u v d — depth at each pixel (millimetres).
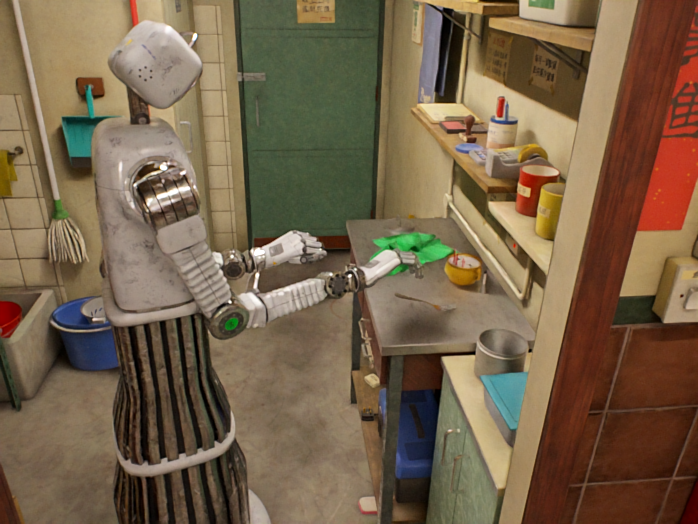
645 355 843
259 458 2248
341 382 2674
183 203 1010
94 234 2719
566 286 800
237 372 2727
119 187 1067
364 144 3632
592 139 722
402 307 1633
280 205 3756
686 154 705
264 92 3430
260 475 2172
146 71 1033
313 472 2190
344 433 2378
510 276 1701
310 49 3348
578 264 765
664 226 747
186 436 1354
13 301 2769
